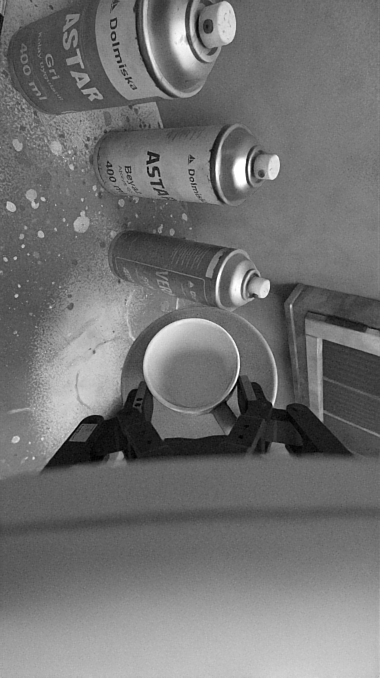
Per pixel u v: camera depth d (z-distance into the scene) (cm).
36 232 35.1
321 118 32.4
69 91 26.9
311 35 28.5
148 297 50.4
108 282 44.0
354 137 31.9
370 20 25.7
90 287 42.1
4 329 35.5
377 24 25.7
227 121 38.3
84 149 36.5
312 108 32.3
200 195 31.3
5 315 35.1
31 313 37.2
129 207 43.1
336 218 38.7
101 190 39.4
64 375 42.9
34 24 26.9
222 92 36.3
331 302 44.8
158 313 53.1
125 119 39.2
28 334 37.7
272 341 63.6
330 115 31.8
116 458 44.0
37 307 37.6
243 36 31.5
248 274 33.2
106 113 37.2
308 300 46.1
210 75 35.8
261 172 28.1
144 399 20.4
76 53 23.8
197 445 15.9
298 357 54.0
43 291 37.6
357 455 70.1
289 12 28.3
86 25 22.5
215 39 20.1
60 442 45.5
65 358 42.3
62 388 43.2
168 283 37.5
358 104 29.9
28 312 36.9
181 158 30.1
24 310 36.5
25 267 35.3
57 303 39.3
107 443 18.4
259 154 29.4
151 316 52.1
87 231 39.6
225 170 28.4
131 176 34.8
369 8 25.3
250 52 32.1
